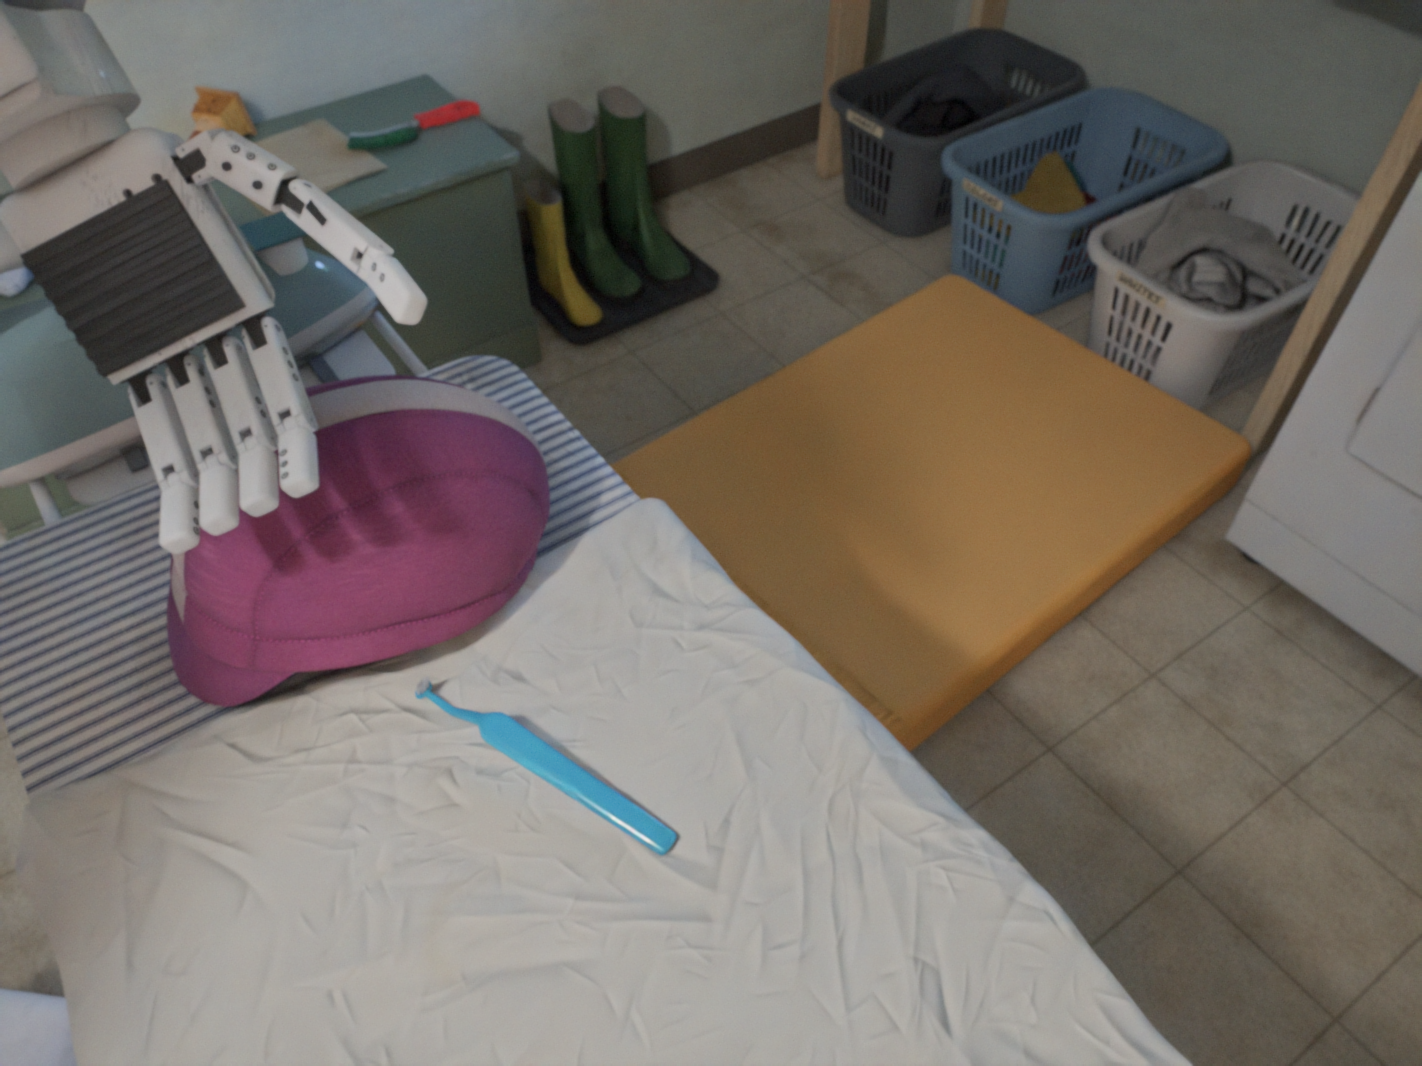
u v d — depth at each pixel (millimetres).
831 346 2074
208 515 457
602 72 2314
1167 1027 1336
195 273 457
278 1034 479
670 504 1794
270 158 449
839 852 533
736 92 2558
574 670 607
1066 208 2296
